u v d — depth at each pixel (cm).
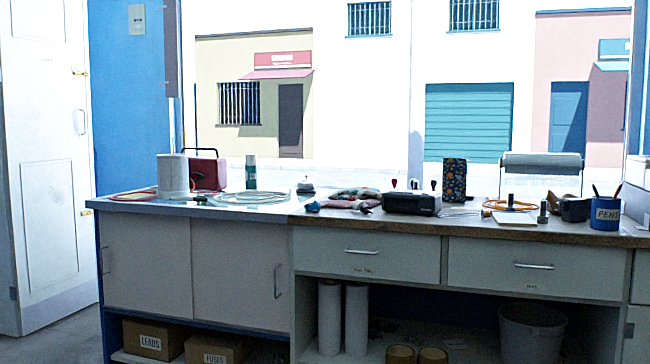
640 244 117.2
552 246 125.6
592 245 122.5
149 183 355.1
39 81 263.6
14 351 243.4
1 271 257.3
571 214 132.6
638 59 253.3
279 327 158.1
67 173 285.5
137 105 350.7
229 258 161.1
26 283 260.2
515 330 140.4
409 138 479.5
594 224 125.2
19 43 250.3
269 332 157.9
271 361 180.9
